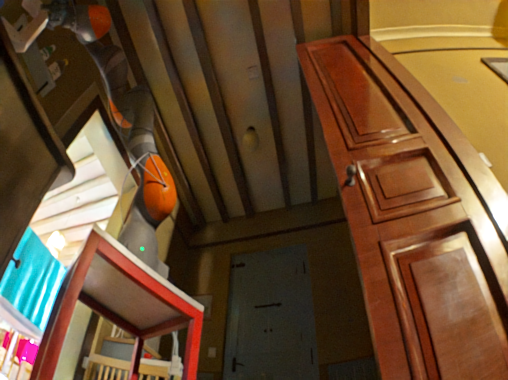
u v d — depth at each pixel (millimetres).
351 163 857
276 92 2223
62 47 1300
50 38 1181
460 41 1531
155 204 899
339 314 2105
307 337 2120
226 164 2746
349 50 1541
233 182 2900
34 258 1756
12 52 394
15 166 437
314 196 2879
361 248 647
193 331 674
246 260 2849
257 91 2225
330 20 1793
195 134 2438
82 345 1263
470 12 1469
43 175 533
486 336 374
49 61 1189
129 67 2065
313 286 2359
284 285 2499
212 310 2488
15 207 431
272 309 2373
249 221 3131
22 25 856
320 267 2461
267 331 2248
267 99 2195
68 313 393
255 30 1828
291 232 2841
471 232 539
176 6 1762
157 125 2375
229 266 2802
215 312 2487
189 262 2996
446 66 1320
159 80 2160
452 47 1445
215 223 3280
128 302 749
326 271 2413
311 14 1780
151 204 899
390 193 726
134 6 1730
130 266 576
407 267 571
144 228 817
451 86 1165
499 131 837
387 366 446
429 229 593
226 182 2903
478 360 356
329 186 2880
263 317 2348
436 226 589
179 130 2494
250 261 2825
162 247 2510
